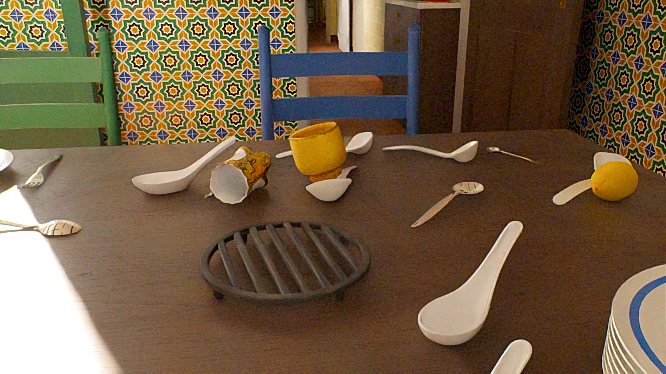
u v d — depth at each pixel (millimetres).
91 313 524
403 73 1378
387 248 646
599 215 733
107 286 569
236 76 2834
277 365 452
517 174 886
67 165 940
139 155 991
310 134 878
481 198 791
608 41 2294
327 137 812
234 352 468
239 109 2893
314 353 466
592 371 443
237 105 2885
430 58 3435
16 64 1291
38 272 597
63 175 892
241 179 827
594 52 2394
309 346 475
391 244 656
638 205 764
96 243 662
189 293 556
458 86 3211
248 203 777
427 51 3418
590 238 669
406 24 3659
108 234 685
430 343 478
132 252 640
